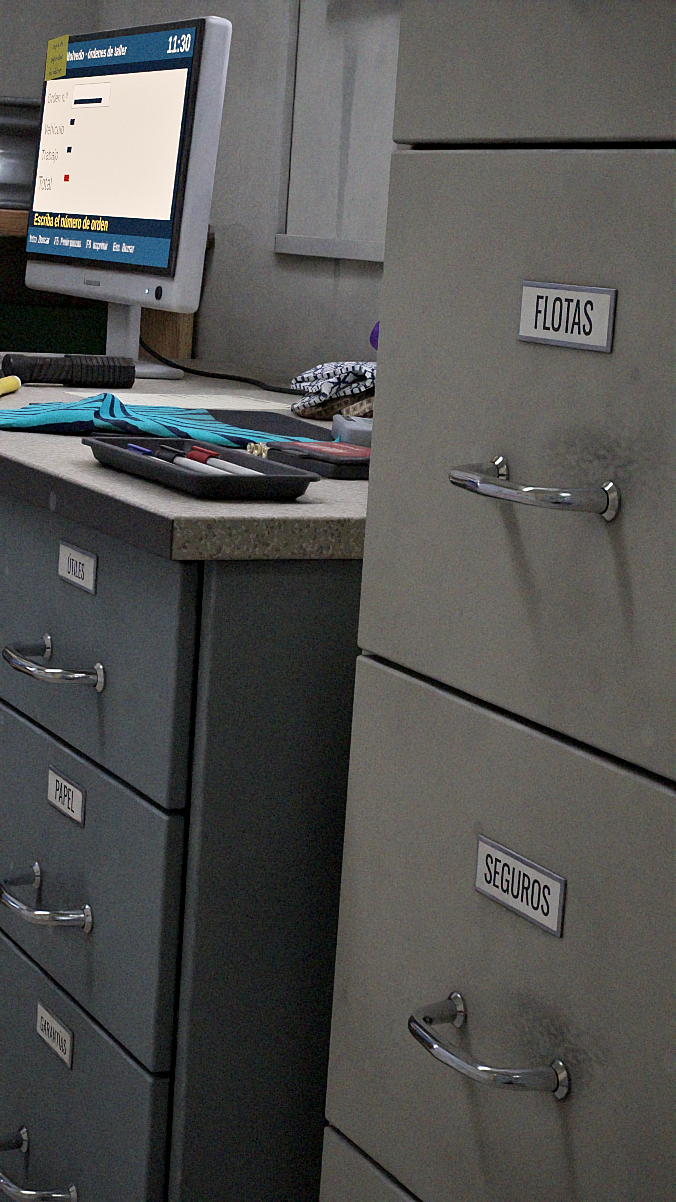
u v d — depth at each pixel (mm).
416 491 1326
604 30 1143
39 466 1624
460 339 1277
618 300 1135
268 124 2918
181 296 2427
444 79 1290
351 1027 1409
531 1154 1219
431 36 1303
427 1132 1323
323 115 2776
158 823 1479
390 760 1359
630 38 1122
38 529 1684
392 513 1353
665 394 1099
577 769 1174
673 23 1089
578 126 1165
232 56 3017
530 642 1214
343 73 2726
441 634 1301
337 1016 1426
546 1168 1206
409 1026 1253
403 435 1339
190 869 1470
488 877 1253
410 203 1328
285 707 1470
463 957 1282
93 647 1583
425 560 1317
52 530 1656
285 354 2881
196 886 1464
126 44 2575
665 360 1099
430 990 1318
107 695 1559
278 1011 1507
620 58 1130
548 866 1200
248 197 2977
